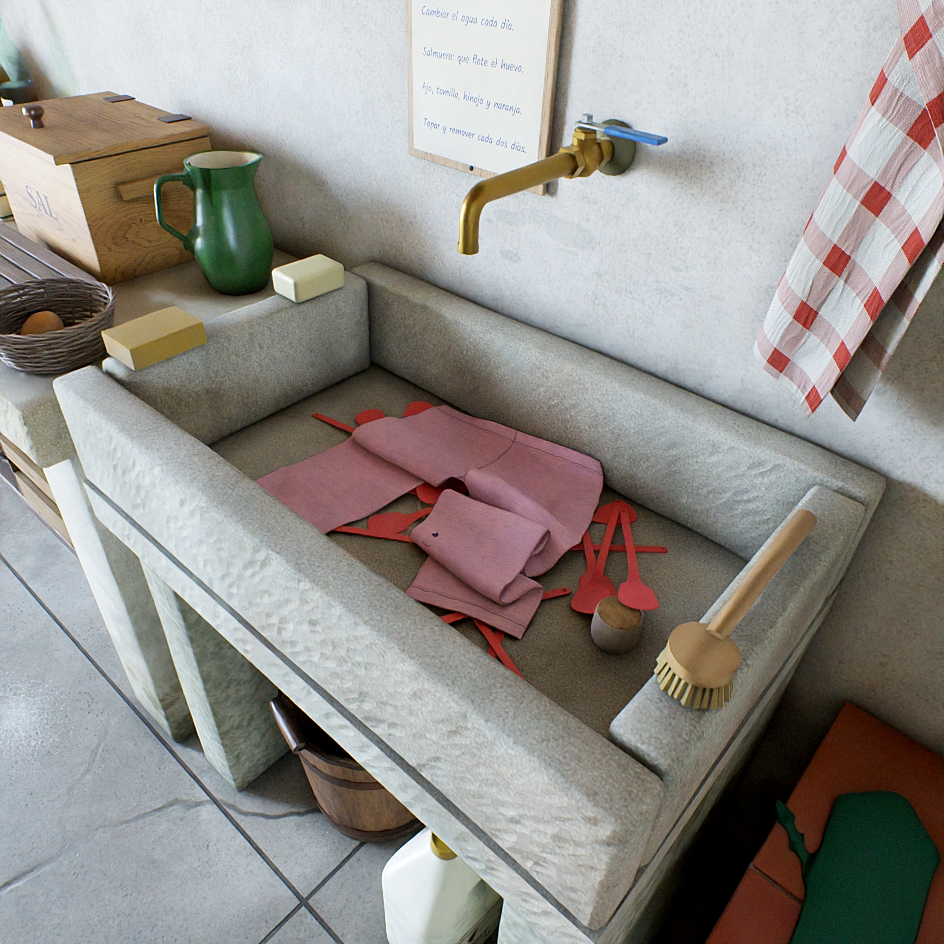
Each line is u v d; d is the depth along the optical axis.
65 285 1.118
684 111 0.768
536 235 0.964
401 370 1.173
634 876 0.579
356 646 0.625
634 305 0.913
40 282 1.053
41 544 1.861
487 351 1.023
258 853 1.293
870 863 0.790
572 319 0.986
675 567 0.883
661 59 0.760
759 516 0.845
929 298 0.695
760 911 0.759
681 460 0.885
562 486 0.975
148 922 1.203
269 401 1.076
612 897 0.536
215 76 1.266
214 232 1.114
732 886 1.275
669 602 0.839
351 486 0.958
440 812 0.656
